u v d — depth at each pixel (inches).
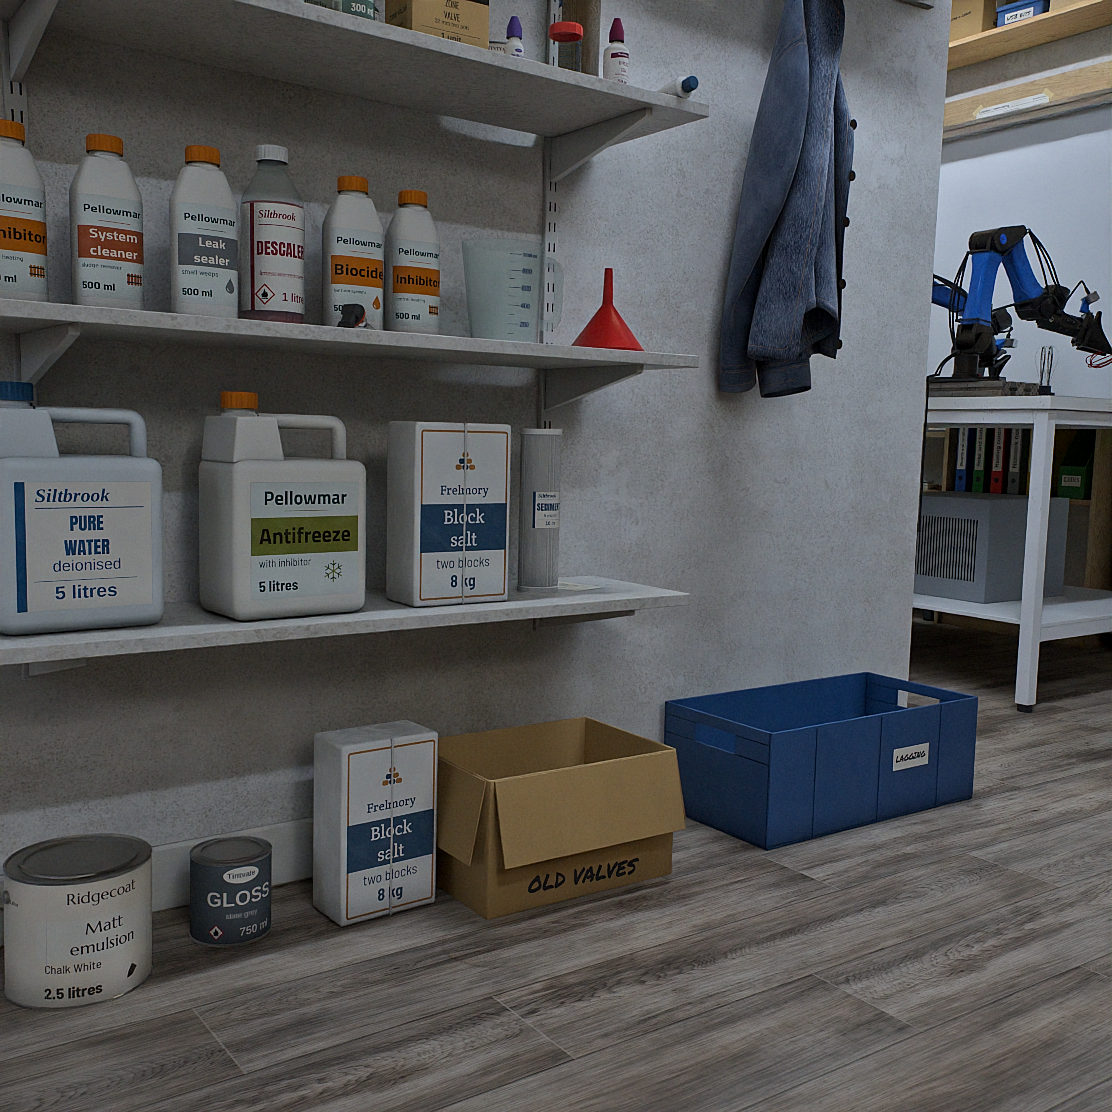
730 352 83.13
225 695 66.61
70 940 54.30
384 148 68.87
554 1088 48.90
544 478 70.00
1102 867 76.31
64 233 59.33
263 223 58.55
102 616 54.33
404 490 63.74
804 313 84.02
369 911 64.69
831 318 83.76
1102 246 147.72
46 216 58.78
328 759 63.99
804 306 79.33
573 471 79.23
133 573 54.95
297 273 59.64
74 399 60.36
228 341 58.95
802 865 74.88
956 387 123.96
